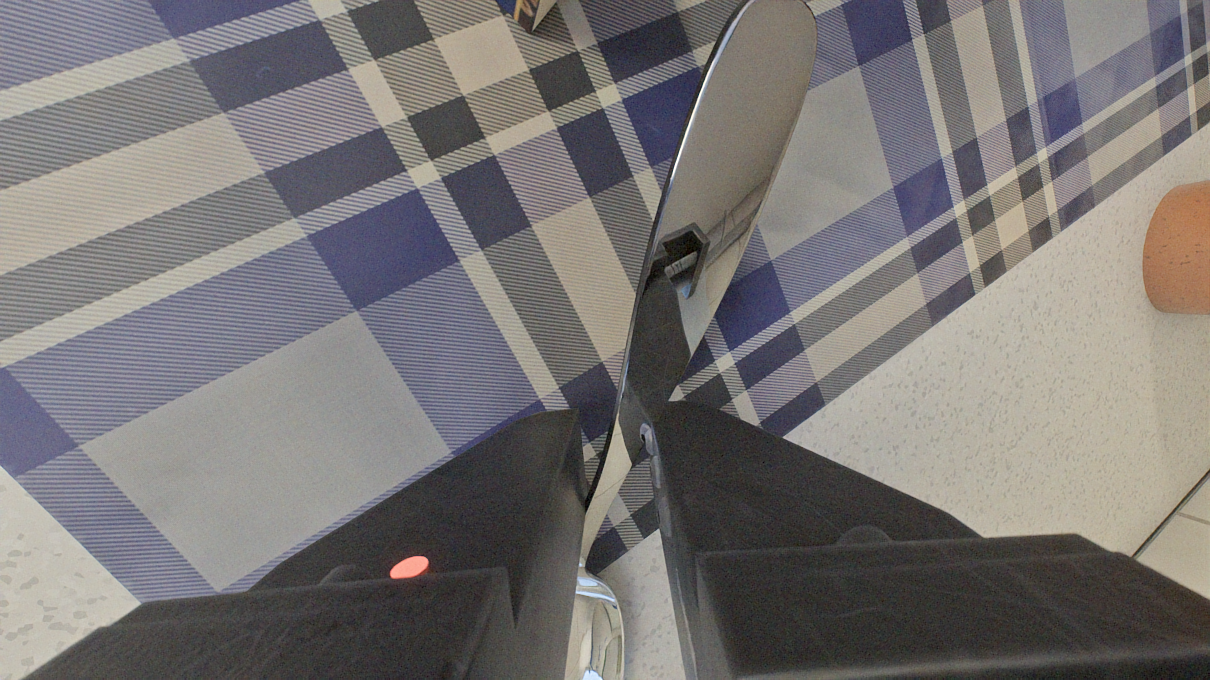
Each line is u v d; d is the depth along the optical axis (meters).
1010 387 0.205
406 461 0.118
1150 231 0.229
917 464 0.189
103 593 0.100
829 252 0.158
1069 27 0.189
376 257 0.110
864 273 0.165
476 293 0.119
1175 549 0.259
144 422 0.098
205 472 0.103
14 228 0.088
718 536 0.052
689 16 0.130
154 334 0.097
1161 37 0.212
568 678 0.139
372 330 0.111
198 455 0.102
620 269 0.132
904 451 0.186
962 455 0.199
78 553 0.098
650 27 0.127
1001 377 0.202
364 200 0.108
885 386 0.178
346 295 0.109
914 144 0.166
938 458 0.194
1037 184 0.193
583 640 0.139
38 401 0.092
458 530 0.058
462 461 0.083
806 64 0.071
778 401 0.158
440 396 0.119
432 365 0.117
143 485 0.099
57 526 0.096
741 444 0.079
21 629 0.096
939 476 0.195
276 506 0.109
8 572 0.094
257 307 0.103
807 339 0.159
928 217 0.173
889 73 0.158
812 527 0.052
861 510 0.055
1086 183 0.205
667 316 0.084
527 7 0.106
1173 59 0.218
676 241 0.078
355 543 0.058
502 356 0.123
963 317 0.189
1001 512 0.214
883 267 0.168
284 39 0.099
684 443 0.082
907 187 0.167
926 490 0.193
